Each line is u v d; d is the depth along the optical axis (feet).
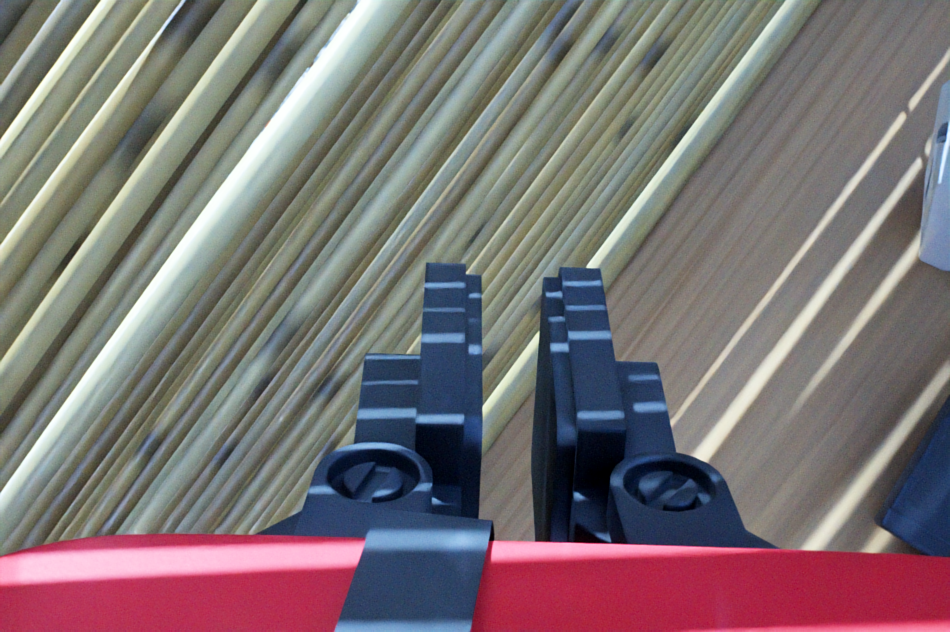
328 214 0.876
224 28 0.652
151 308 0.764
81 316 0.711
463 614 0.348
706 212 1.429
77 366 0.741
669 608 0.361
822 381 1.375
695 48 1.256
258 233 0.803
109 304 0.725
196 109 0.687
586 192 1.258
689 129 1.381
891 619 0.360
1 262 0.630
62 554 0.373
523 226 1.181
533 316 1.344
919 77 1.397
